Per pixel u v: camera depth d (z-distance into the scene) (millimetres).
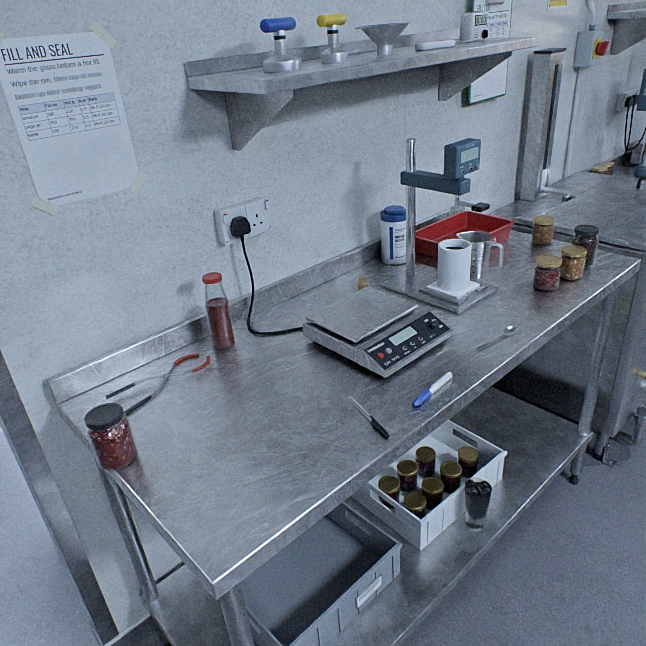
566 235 1899
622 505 1975
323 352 1313
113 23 1068
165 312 1348
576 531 1893
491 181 2152
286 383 1212
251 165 1383
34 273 1114
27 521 2105
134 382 1257
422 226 1892
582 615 1635
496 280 1586
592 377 1841
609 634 1581
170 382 1247
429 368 1224
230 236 1366
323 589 1494
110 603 1520
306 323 1339
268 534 860
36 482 1258
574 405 2118
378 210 1759
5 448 2490
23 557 1960
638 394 2099
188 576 1568
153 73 1149
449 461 1765
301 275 1578
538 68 2022
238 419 1114
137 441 1076
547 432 1982
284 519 884
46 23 993
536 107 2081
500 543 1872
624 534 1869
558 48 2020
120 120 1132
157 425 1115
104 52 1072
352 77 1151
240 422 1105
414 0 1580
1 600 1815
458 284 1475
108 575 1485
